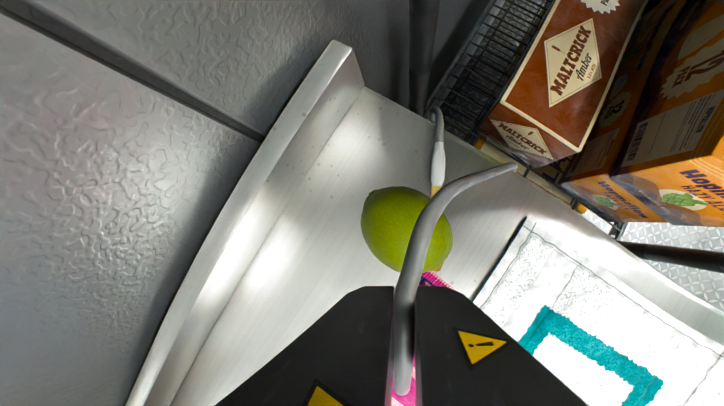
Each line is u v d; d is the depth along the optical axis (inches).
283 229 9.67
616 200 12.87
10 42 2.34
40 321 4.21
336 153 9.56
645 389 6.69
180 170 6.05
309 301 9.27
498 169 7.06
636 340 6.92
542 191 8.25
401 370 3.31
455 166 8.80
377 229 6.84
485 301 8.09
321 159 9.64
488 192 8.53
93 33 2.96
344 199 9.36
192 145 5.98
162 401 8.93
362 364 2.20
